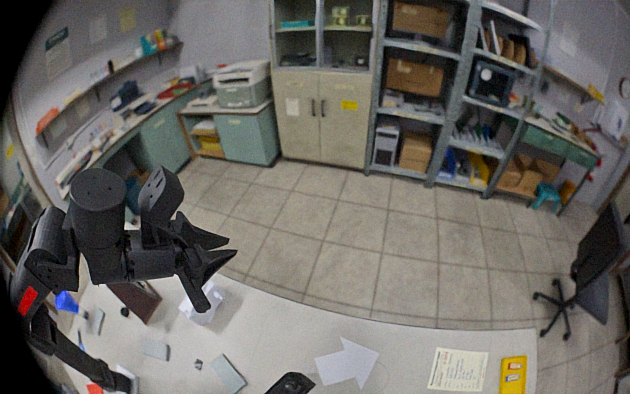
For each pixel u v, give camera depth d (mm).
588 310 584
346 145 1794
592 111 1163
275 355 385
